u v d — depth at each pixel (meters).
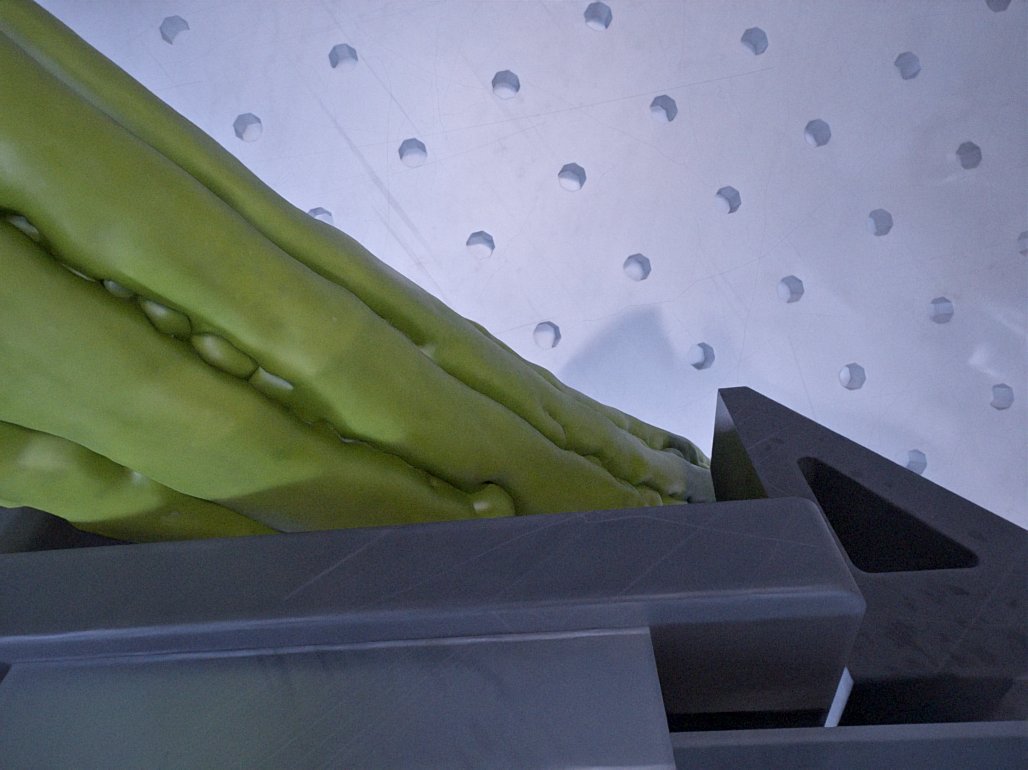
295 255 0.051
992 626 0.059
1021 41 0.299
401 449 0.056
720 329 0.296
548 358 0.292
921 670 0.056
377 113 0.285
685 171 0.293
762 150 0.294
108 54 0.278
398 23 0.284
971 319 0.302
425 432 0.056
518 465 0.065
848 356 0.299
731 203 0.304
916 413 0.302
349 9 0.283
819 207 0.297
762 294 0.296
